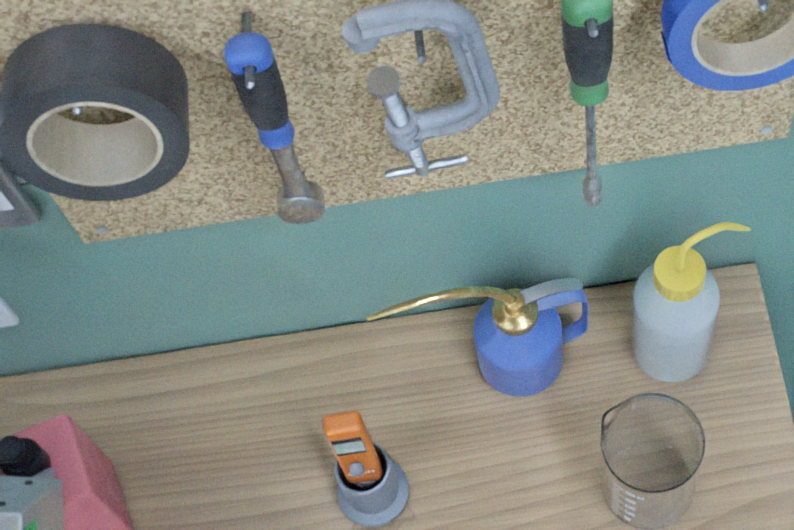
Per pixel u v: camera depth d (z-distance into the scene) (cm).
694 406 133.3
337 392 135.7
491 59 101.0
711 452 131.5
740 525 128.6
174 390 136.6
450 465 132.2
